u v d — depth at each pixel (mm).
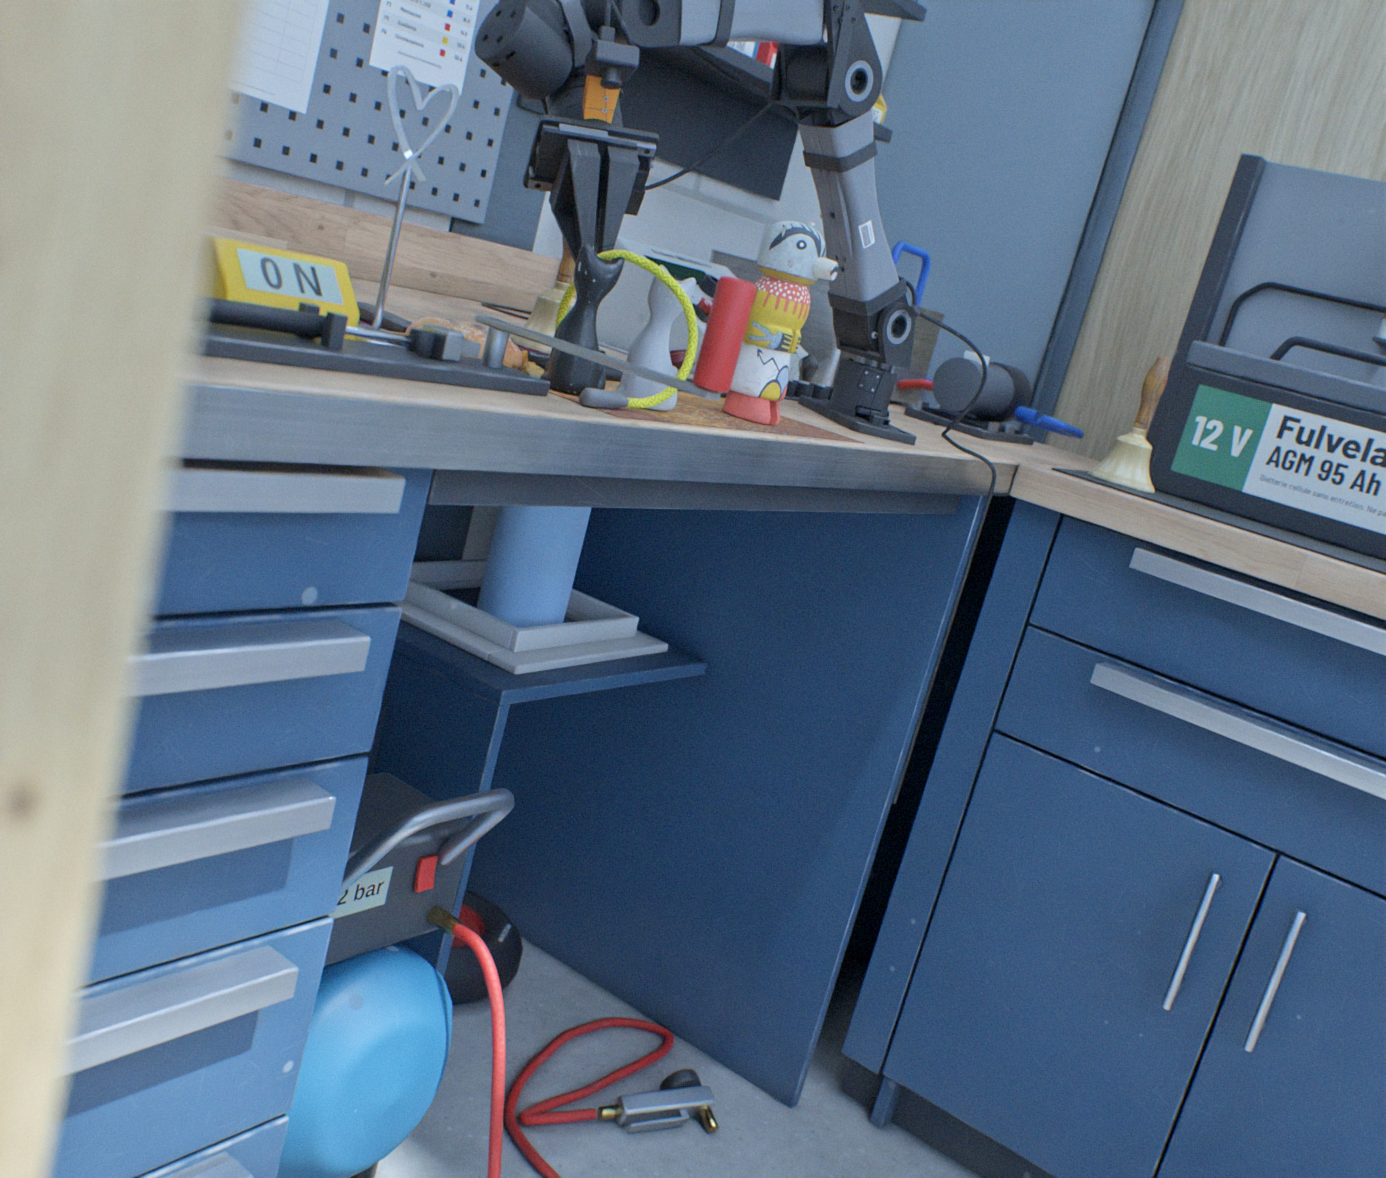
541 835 2100
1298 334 1938
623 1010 2003
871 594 1776
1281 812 1562
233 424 767
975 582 2216
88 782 199
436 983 1422
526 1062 1817
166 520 810
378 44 1640
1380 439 1641
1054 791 1707
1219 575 1557
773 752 1866
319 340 925
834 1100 1922
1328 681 1529
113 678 197
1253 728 1542
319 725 964
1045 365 2415
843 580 1797
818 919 1838
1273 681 1561
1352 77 2099
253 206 1579
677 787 1956
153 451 190
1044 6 2387
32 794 193
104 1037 859
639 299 1693
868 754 1787
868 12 2282
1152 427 2024
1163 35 2240
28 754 190
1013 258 2436
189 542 828
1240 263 1976
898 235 2556
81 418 180
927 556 1731
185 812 873
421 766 1657
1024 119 2415
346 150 1656
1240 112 2189
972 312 2482
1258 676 1569
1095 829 1681
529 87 1172
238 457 777
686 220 2240
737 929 1910
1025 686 1722
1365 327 1890
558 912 2087
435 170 1773
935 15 2498
